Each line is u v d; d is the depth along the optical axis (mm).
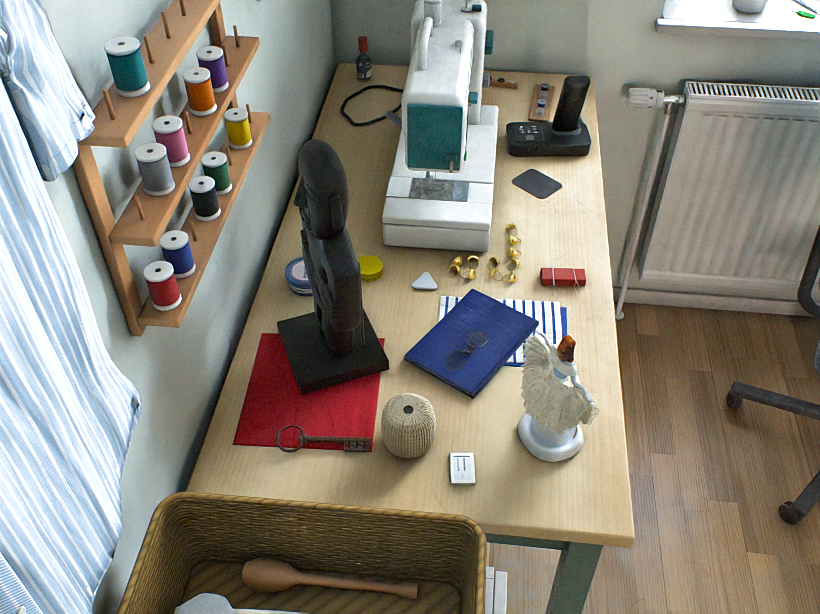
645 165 2096
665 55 1884
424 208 1439
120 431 791
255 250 1430
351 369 1237
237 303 1347
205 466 1144
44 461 650
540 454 1142
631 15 1828
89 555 741
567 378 1085
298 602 993
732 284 2211
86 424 720
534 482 1121
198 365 1180
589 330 1325
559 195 1581
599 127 2035
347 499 1105
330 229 1080
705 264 2175
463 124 1329
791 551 1848
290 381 1252
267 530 979
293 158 1654
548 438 1149
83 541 727
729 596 1774
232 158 1138
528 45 1907
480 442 1169
